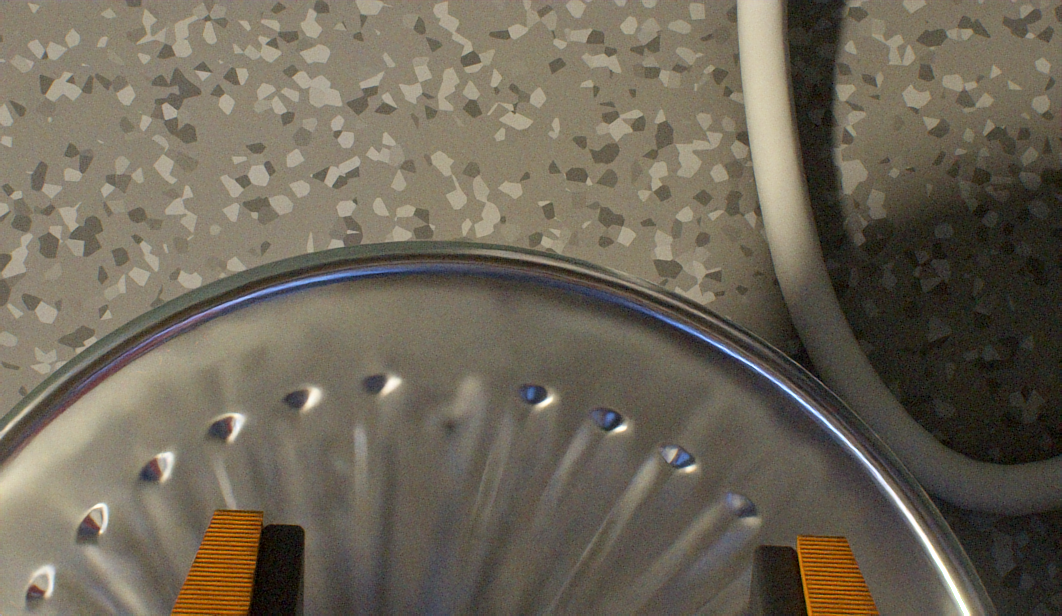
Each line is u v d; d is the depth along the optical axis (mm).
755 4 400
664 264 403
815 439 300
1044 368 404
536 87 407
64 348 392
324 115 403
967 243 408
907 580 299
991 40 415
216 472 312
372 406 311
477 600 341
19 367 391
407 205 401
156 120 401
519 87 407
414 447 320
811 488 303
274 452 315
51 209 396
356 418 314
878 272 405
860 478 299
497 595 339
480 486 325
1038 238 409
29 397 291
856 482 299
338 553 332
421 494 326
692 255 403
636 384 306
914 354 403
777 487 306
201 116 402
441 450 319
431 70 406
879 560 300
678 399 306
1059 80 415
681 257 403
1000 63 415
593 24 410
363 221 400
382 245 299
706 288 402
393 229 400
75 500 300
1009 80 414
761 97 401
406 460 321
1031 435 402
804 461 302
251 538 136
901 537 298
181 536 314
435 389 311
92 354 293
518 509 327
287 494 321
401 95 405
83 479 299
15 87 400
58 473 295
